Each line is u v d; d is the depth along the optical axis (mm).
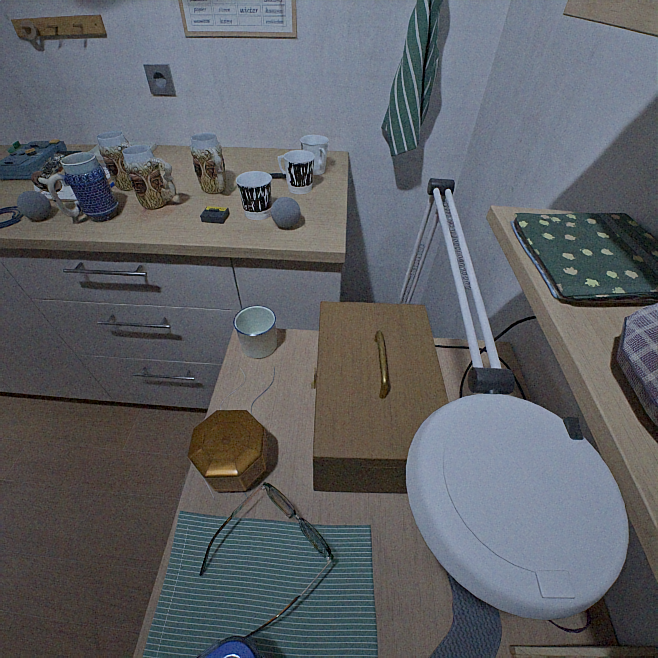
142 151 808
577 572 192
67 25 908
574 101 590
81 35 937
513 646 413
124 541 1127
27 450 1325
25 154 996
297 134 1122
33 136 1157
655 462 242
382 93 1019
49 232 785
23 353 1158
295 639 426
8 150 1091
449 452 239
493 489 221
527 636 431
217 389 682
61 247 780
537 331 682
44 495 1214
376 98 1030
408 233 1374
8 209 851
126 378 1234
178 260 817
